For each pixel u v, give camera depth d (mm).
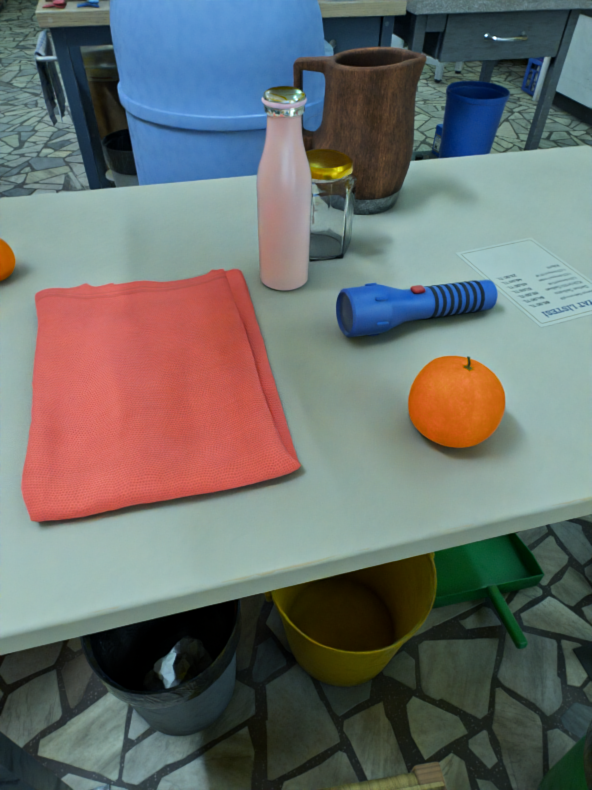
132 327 539
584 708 1006
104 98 2015
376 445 452
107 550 380
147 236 693
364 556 388
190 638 1028
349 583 1167
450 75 3963
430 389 417
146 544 384
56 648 1066
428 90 3699
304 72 1056
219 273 611
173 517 400
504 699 1014
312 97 1106
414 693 1020
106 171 2093
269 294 606
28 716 981
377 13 1565
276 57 1002
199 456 424
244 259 658
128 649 975
